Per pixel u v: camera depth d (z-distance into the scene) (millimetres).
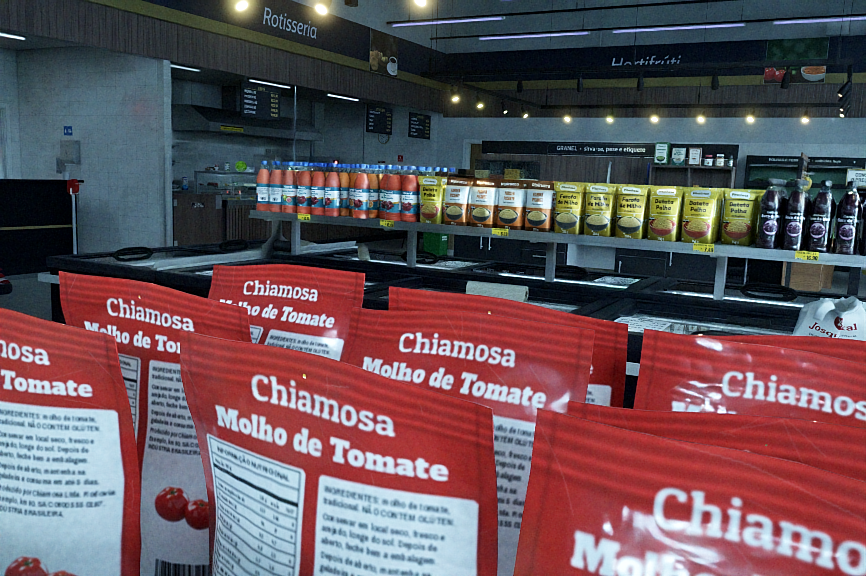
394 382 252
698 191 3285
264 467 283
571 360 334
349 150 18397
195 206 10939
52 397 329
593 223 3480
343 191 4252
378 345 386
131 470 336
